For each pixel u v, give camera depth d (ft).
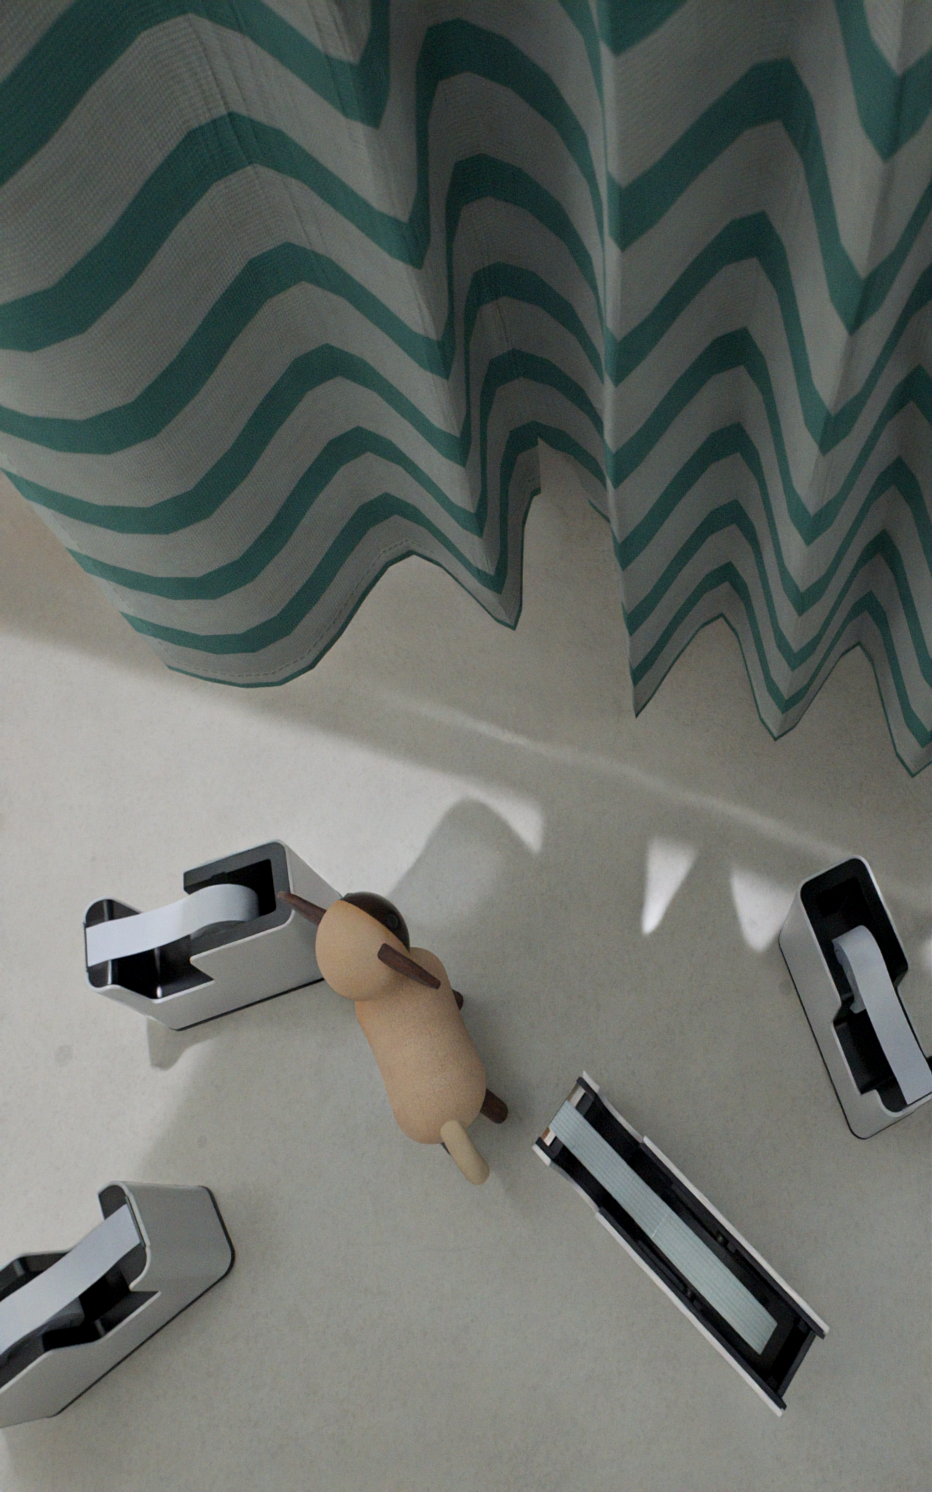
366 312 0.926
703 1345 1.492
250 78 0.760
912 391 0.894
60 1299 1.286
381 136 0.715
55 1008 1.656
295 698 1.850
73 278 0.755
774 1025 1.652
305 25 0.662
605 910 1.717
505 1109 1.588
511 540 1.279
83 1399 1.464
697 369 0.880
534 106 0.860
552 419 1.241
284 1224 1.546
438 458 1.037
